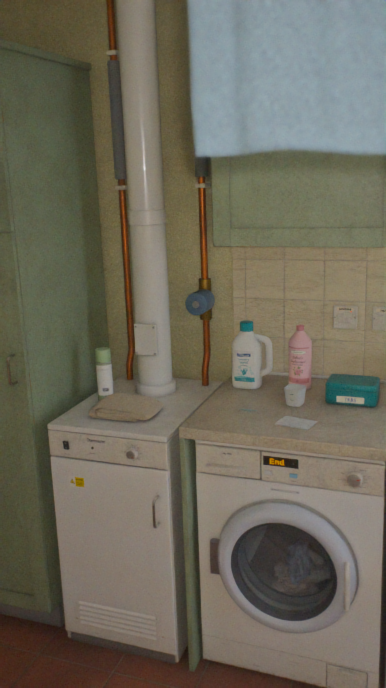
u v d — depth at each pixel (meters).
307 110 0.668
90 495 2.298
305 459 2.045
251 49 0.666
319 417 2.154
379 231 2.047
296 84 0.663
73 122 2.471
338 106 0.655
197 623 2.341
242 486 2.148
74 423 2.287
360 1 0.631
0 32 2.669
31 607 2.525
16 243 2.183
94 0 2.507
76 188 2.514
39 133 2.273
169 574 2.264
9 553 2.509
